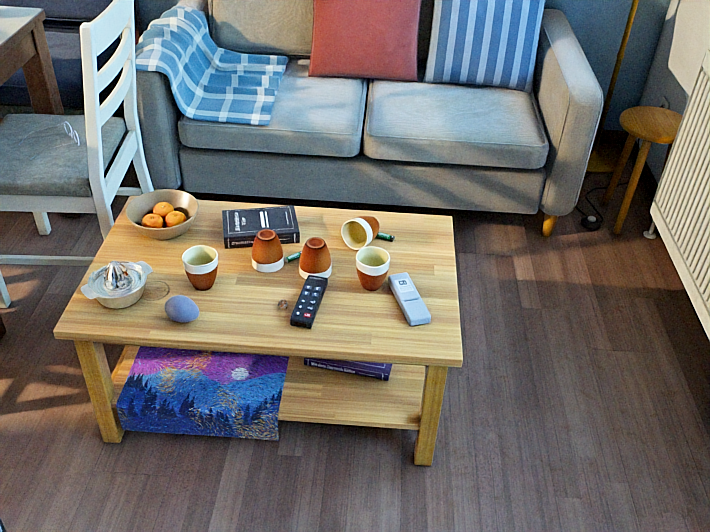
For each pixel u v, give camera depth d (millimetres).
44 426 1872
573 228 2677
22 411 1908
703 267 2101
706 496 1781
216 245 1821
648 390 2052
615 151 3157
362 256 1701
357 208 2727
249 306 1645
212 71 2584
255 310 1635
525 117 2448
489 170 2428
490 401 1997
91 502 1703
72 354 2077
